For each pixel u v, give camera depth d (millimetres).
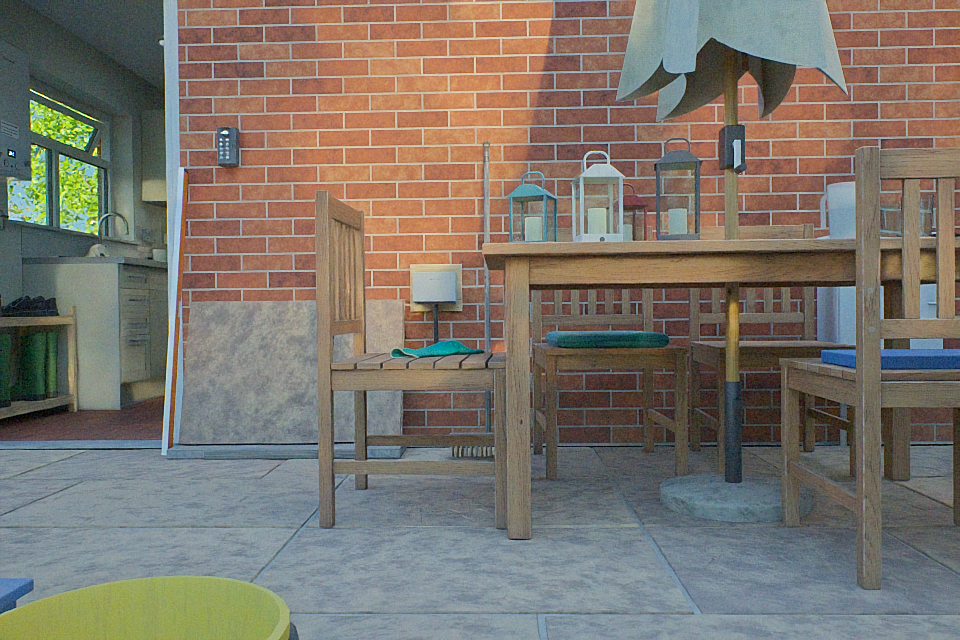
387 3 3428
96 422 4254
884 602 1571
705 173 3393
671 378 3410
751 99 3383
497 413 2118
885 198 3370
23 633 851
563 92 3408
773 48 2096
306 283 3456
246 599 913
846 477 2706
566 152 3412
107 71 5870
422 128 3430
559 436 3430
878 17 3360
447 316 3438
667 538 2022
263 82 3450
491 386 2126
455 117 3425
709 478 2420
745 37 2131
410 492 2566
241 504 2432
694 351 3176
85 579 1758
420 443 2591
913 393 1636
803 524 2139
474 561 1859
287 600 1624
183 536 2091
